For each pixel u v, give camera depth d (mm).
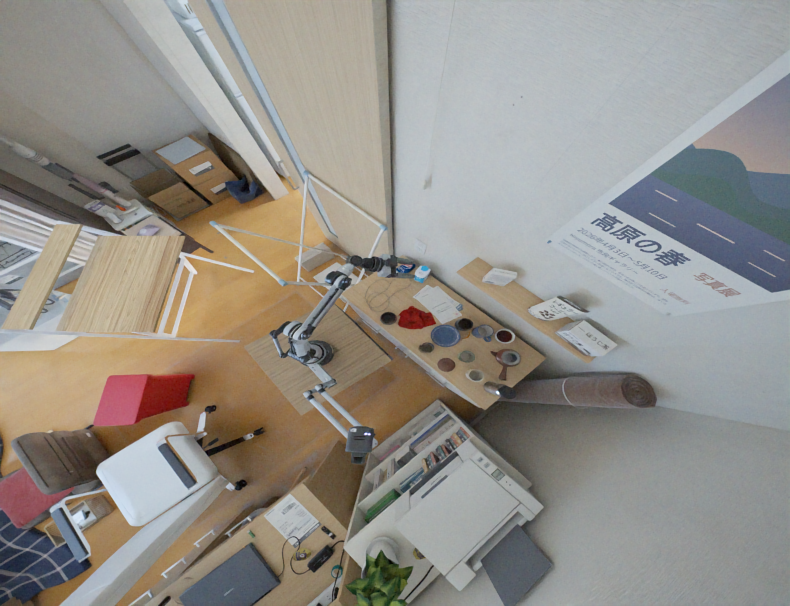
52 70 1596
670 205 435
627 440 941
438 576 940
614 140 417
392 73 590
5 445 1874
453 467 934
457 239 985
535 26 371
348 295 1390
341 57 593
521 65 419
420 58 520
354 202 1259
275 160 2435
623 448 922
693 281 512
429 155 723
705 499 645
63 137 1857
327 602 1052
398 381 2037
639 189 447
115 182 2265
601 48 346
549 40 373
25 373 2043
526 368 1267
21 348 1898
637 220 490
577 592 643
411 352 1318
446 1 417
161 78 1905
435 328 1313
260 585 1069
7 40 1429
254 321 2194
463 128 583
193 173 2242
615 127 403
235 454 1862
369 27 491
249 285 2305
